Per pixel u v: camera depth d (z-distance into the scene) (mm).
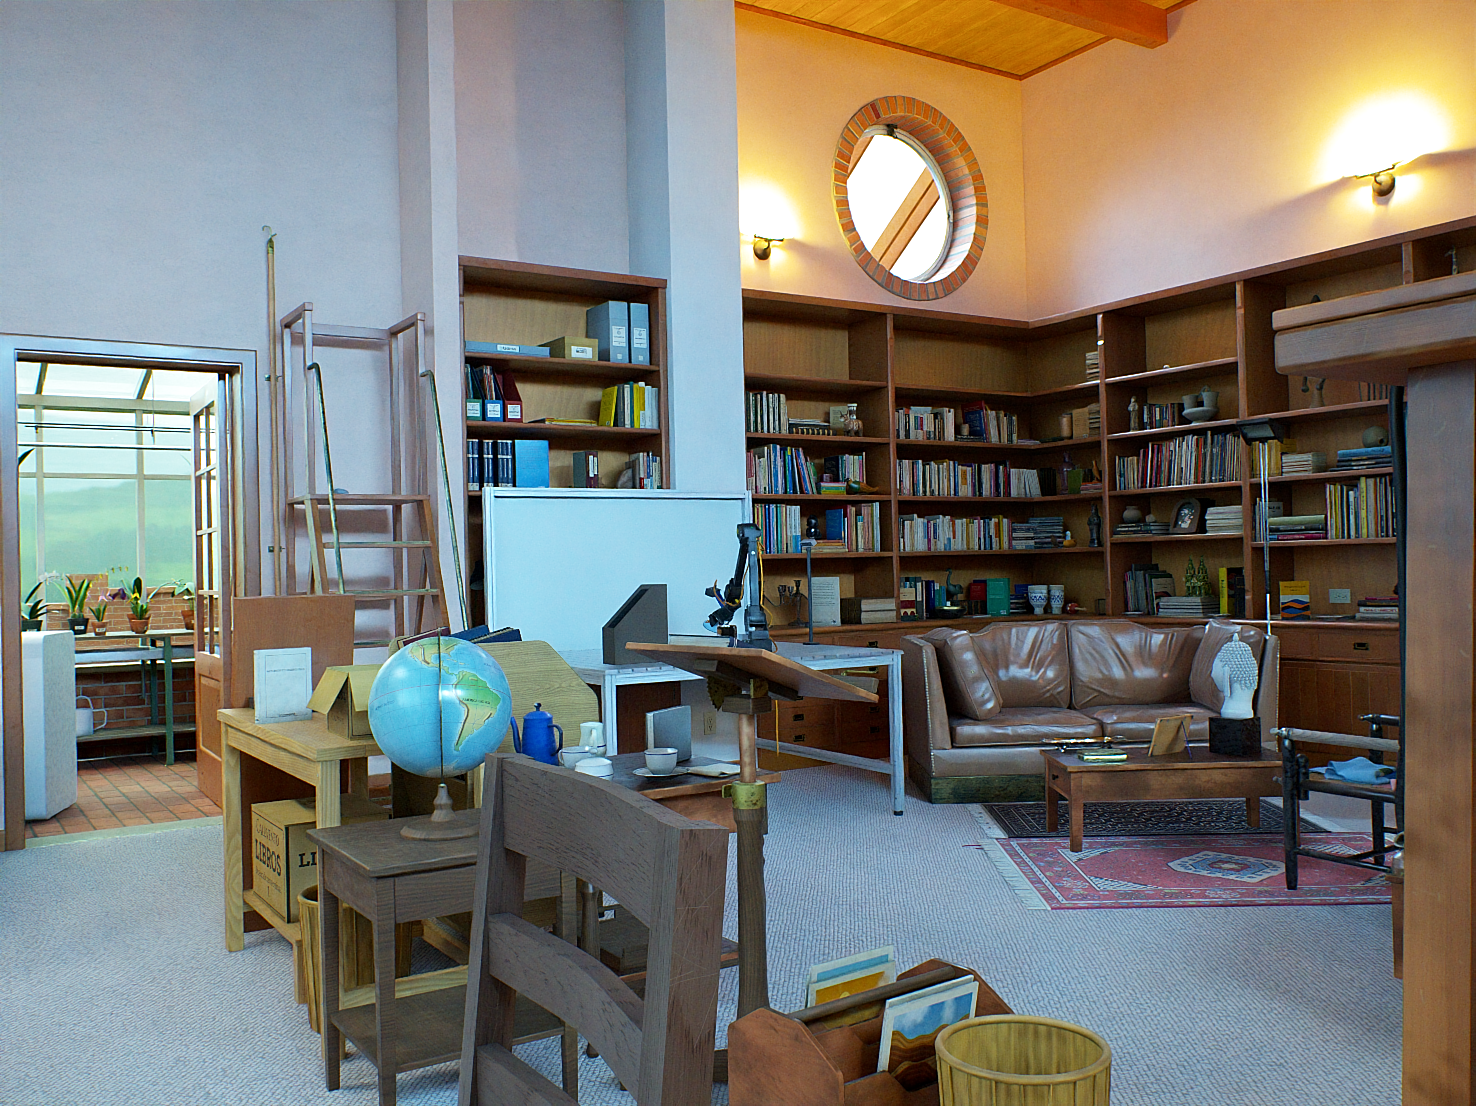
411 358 6237
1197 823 5311
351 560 6183
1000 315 8567
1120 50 8008
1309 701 6497
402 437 6334
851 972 2406
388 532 6285
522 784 1078
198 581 6788
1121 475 7583
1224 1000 3203
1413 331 579
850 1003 2320
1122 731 5897
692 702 6675
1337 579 6833
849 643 7245
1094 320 7930
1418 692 620
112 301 5641
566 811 1010
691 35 6768
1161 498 7784
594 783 972
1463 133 6258
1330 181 6844
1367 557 6691
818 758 6161
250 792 3965
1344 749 6342
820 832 5343
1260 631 5909
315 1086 2801
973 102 8479
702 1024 788
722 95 6865
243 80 5964
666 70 6681
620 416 6588
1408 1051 622
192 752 8346
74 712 6477
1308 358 623
